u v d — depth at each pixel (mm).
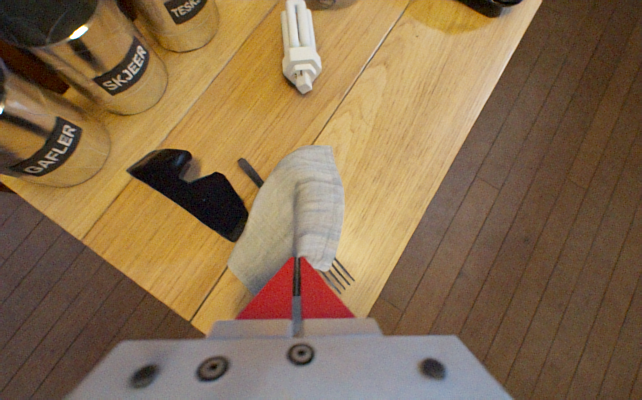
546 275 1158
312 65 289
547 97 1343
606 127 1314
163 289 269
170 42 311
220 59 326
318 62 292
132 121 307
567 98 1344
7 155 214
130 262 274
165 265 274
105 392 57
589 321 1122
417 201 293
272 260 275
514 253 1176
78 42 212
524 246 1183
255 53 329
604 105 1339
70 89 314
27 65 274
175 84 318
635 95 1354
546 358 1089
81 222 282
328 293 124
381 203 292
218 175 264
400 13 346
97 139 281
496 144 1284
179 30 296
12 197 1190
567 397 1060
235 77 322
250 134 306
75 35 208
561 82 1363
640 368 1087
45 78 294
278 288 128
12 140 208
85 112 278
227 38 333
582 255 1179
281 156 301
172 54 327
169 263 275
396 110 316
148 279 271
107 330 1082
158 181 242
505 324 1113
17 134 209
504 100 1335
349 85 322
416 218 289
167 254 277
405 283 1141
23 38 235
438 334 1101
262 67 325
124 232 281
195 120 309
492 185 1240
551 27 1433
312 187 241
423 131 311
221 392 58
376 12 345
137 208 286
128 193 289
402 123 313
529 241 1188
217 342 73
